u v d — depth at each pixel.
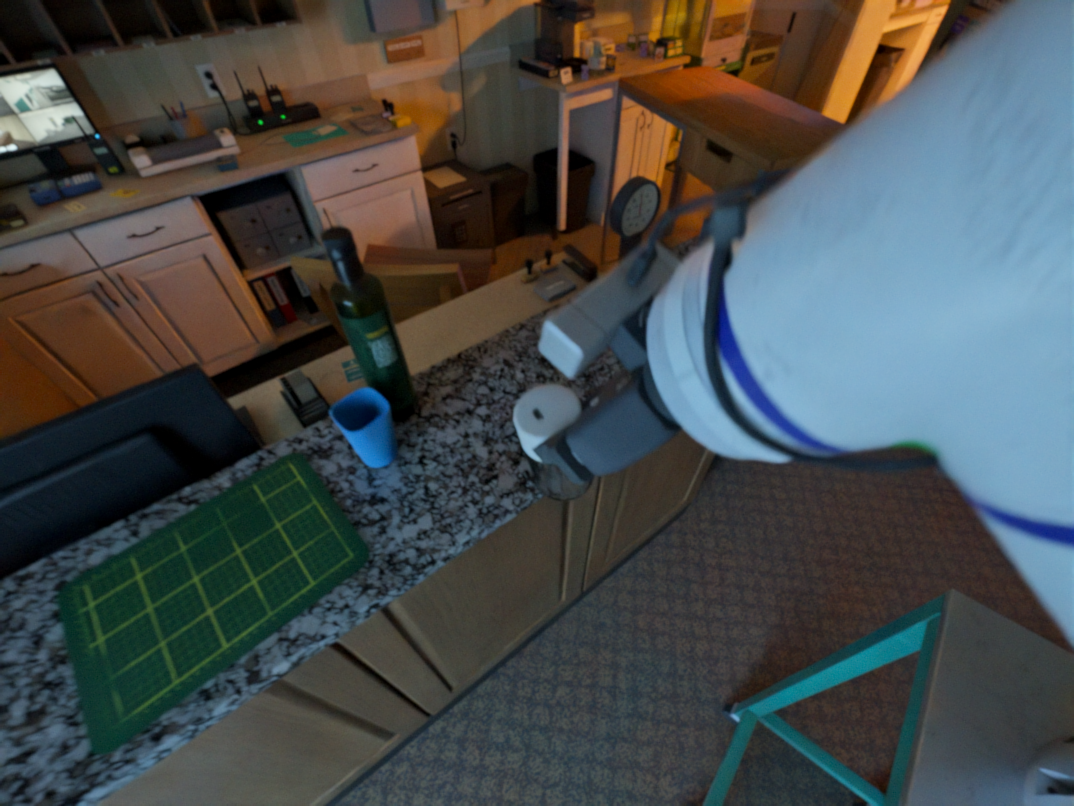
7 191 1.633
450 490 0.621
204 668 0.480
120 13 1.614
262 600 0.526
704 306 0.162
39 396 1.375
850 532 1.710
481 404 0.720
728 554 1.661
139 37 1.586
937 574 1.603
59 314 1.650
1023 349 0.095
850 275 0.115
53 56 1.447
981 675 0.536
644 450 0.243
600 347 0.236
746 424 0.160
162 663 0.484
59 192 1.562
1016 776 0.475
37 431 0.566
